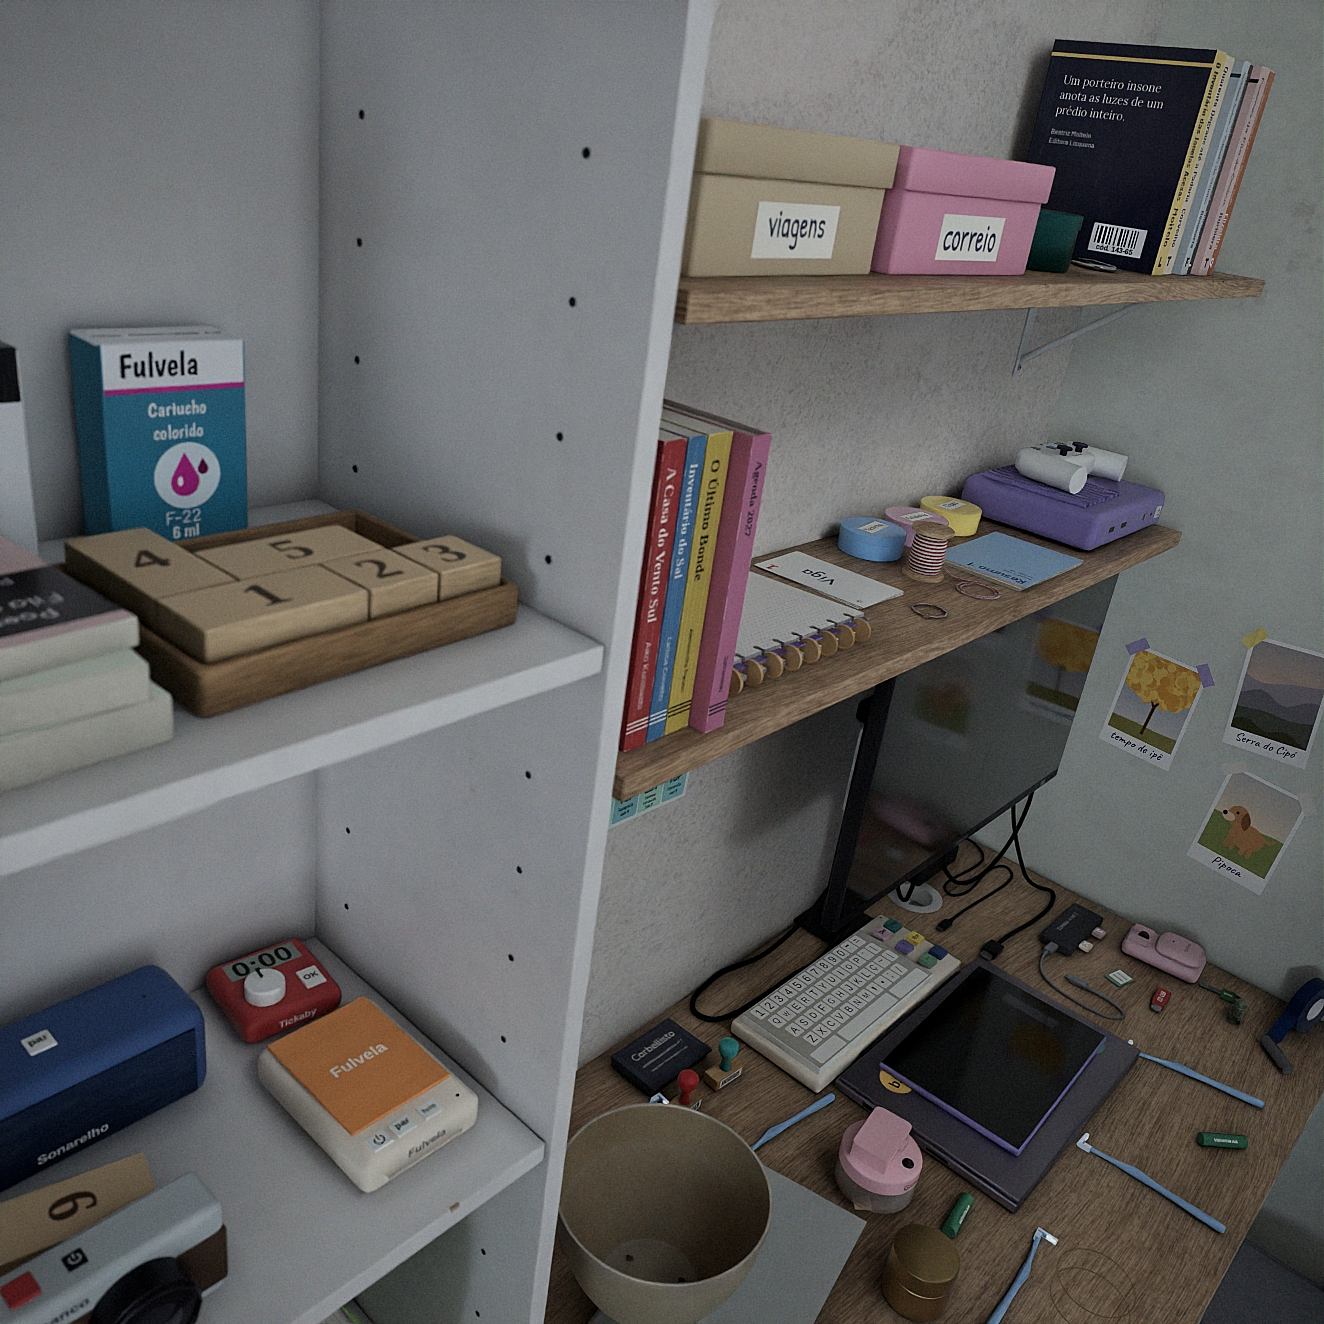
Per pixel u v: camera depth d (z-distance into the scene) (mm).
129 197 583
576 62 510
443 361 617
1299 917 1507
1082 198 1183
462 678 531
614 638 580
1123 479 1527
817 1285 1034
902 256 832
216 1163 681
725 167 650
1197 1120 1317
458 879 723
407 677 525
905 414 1275
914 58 1050
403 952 790
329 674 509
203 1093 726
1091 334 1512
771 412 1090
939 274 875
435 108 576
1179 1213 1194
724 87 888
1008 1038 1355
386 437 667
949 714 1223
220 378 605
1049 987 1498
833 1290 1064
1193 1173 1245
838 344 1130
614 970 1257
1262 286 1317
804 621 974
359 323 659
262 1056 727
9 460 546
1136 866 1640
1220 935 1582
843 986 1404
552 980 681
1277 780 1485
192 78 584
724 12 860
